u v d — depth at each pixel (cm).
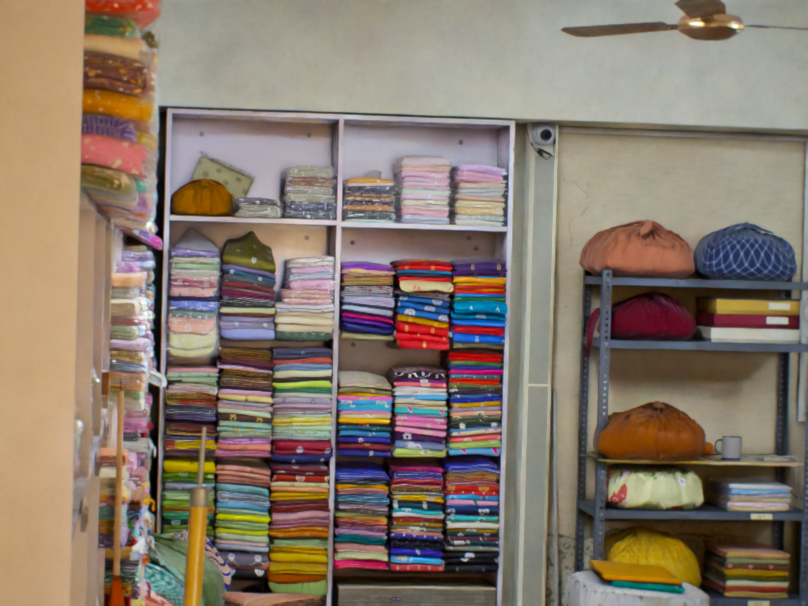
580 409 866.5
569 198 867.9
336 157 834.2
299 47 820.1
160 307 848.5
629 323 836.6
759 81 842.8
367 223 827.1
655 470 837.8
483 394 833.2
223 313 819.2
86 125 277.3
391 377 844.5
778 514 840.7
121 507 442.0
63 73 272.1
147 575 734.8
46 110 271.9
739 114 842.0
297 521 822.4
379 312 823.6
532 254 852.3
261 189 851.8
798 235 880.1
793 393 881.3
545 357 853.9
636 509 835.8
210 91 816.3
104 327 515.2
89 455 353.6
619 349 871.8
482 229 832.7
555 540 862.8
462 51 827.9
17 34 271.2
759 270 839.8
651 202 872.1
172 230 847.8
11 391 272.1
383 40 824.0
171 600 734.5
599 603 792.1
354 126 855.9
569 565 871.3
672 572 837.1
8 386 272.1
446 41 827.0
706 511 837.7
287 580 822.0
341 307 826.9
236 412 818.4
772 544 881.6
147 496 696.3
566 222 868.0
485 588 835.5
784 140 877.9
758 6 842.0
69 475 273.3
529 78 831.4
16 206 271.7
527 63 831.1
